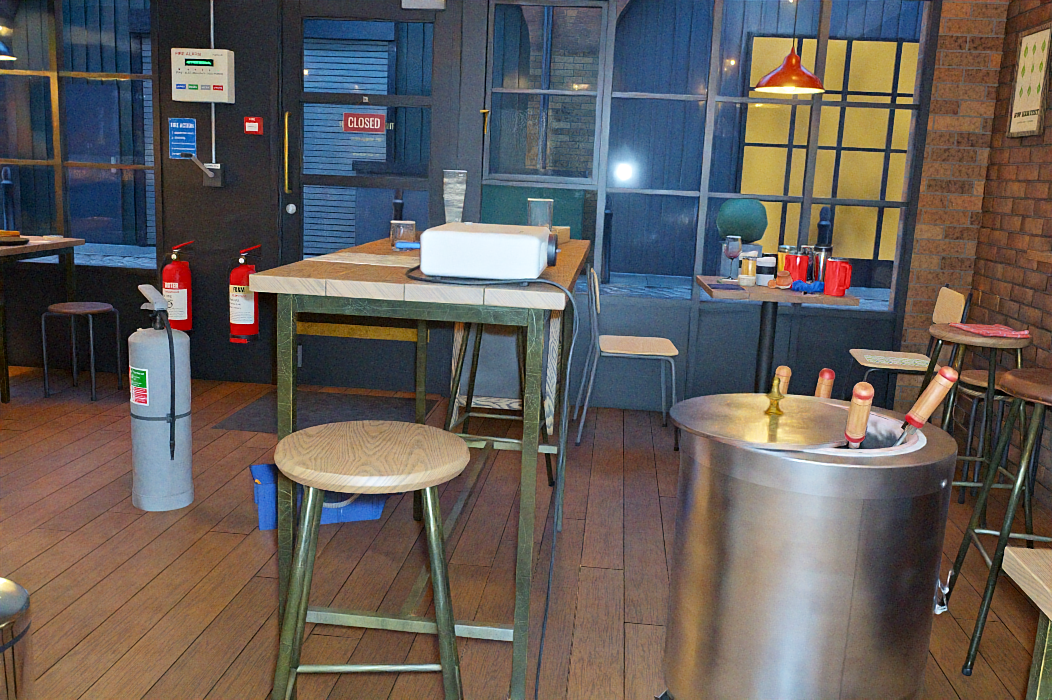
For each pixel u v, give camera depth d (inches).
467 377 174.06
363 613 75.24
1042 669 47.29
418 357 123.04
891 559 69.41
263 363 199.54
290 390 71.90
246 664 89.13
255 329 193.41
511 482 144.82
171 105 191.37
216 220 194.84
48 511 124.34
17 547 112.63
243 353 199.59
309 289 68.64
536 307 67.18
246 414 175.26
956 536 130.73
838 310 184.92
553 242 75.64
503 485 143.28
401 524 125.81
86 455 147.93
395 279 70.04
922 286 182.27
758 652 71.96
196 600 101.50
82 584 103.89
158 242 196.68
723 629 73.68
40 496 129.53
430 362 196.62
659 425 182.01
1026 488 119.45
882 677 71.44
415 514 127.13
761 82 159.60
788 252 169.68
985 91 174.62
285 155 189.19
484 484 143.34
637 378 192.18
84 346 203.38
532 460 70.94
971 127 176.03
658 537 125.49
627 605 105.21
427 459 57.90
